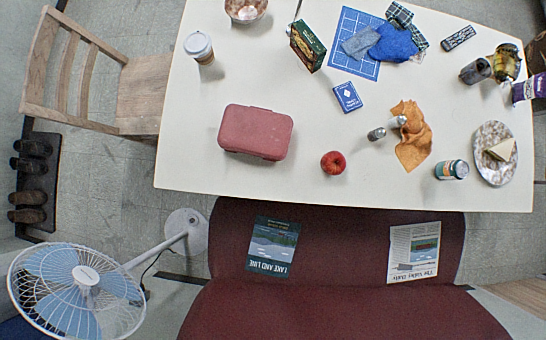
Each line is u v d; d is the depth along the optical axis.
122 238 1.479
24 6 1.209
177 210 1.479
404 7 0.814
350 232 1.067
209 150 0.776
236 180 0.770
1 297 1.175
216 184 0.769
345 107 0.767
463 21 0.815
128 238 1.480
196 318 0.773
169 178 0.770
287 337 0.734
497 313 1.010
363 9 0.812
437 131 0.783
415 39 0.789
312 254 1.068
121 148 1.518
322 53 0.666
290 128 0.708
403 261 1.067
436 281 1.072
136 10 1.587
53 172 1.471
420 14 0.813
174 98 0.787
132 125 1.069
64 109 0.747
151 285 1.247
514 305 1.062
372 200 0.768
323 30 0.804
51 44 0.660
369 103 0.788
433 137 0.782
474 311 0.814
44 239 1.471
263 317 0.822
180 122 0.782
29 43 1.347
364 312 0.867
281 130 0.705
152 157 1.515
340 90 0.770
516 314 0.959
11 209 1.350
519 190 0.770
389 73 0.795
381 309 0.886
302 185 0.770
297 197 0.768
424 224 1.064
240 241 1.067
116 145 1.519
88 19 1.586
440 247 1.066
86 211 1.489
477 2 1.612
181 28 0.804
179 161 0.773
